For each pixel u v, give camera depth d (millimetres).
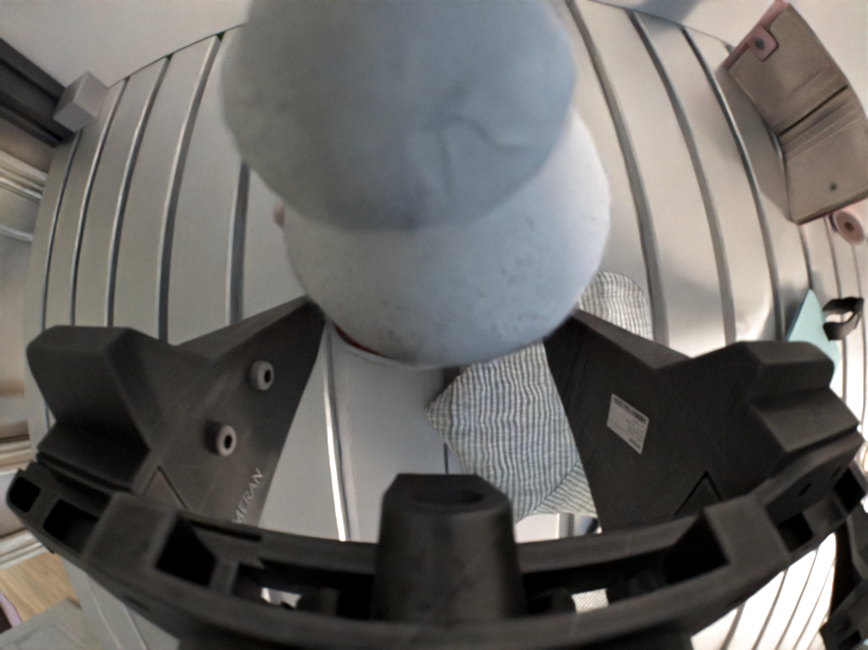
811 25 99
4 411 505
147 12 134
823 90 100
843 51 97
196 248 172
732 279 163
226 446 60
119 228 181
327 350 170
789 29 93
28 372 172
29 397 171
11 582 882
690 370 51
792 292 161
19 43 73
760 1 112
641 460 63
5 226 506
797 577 143
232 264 174
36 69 110
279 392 86
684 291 164
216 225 173
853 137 88
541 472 146
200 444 56
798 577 143
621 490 69
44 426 169
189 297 170
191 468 53
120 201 179
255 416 75
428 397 164
